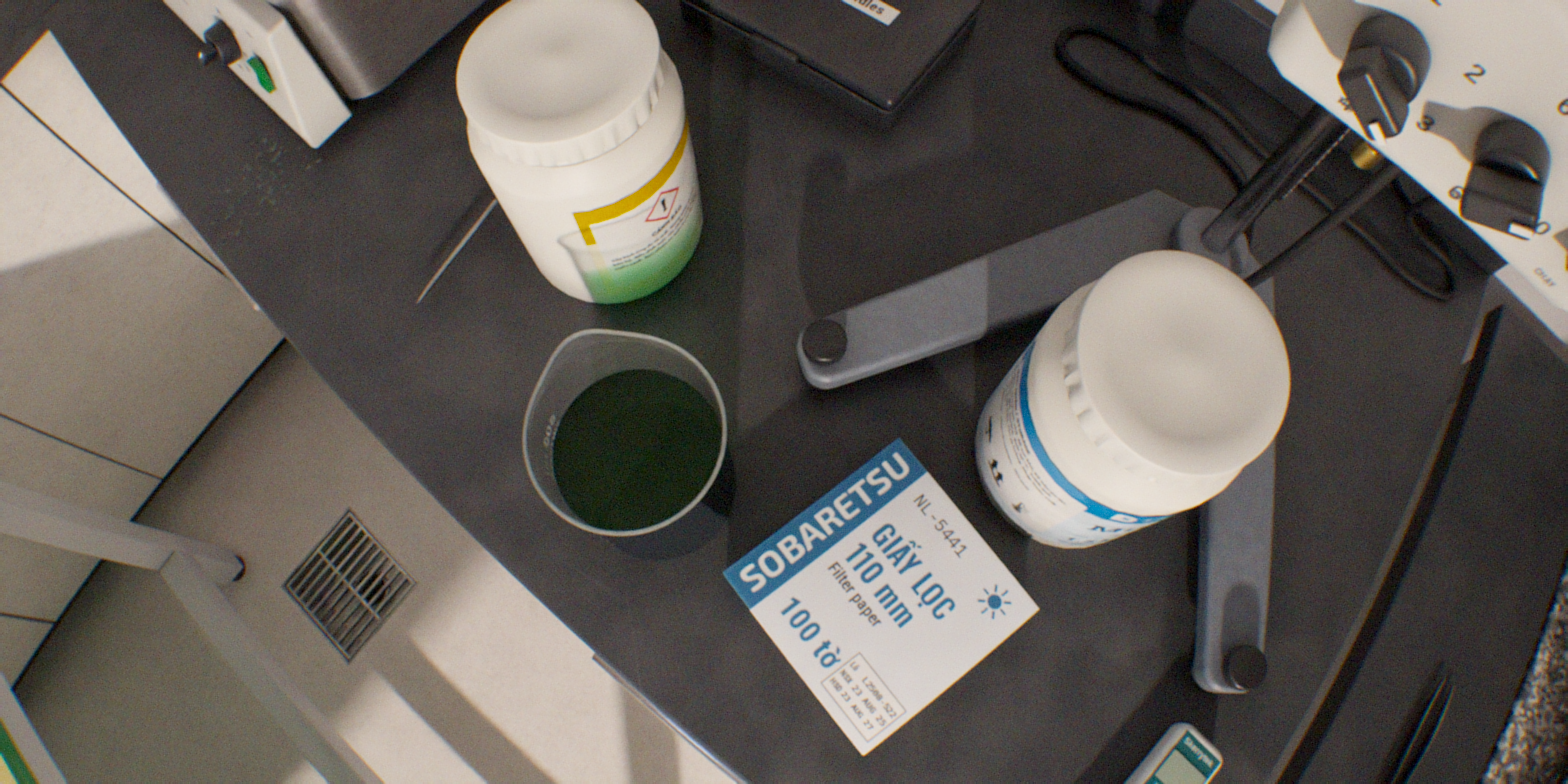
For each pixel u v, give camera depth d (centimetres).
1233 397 33.2
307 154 58.5
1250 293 34.7
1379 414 50.7
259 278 55.0
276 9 48.5
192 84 61.6
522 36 39.9
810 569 45.2
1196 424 32.8
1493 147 13.7
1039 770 43.9
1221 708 44.7
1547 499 48.0
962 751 44.5
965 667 43.3
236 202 57.3
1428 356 52.1
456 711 127.8
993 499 48.1
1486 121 14.2
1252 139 57.4
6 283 83.1
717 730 45.1
